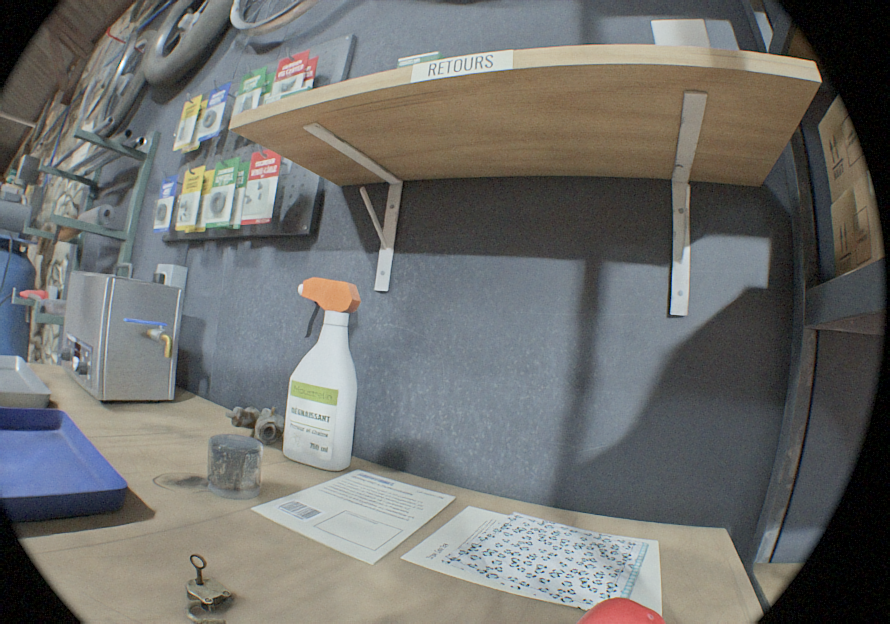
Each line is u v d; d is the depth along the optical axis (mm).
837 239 318
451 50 662
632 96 324
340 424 556
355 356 669
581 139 432
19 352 1420
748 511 375
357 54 765
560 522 445
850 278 233
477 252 597
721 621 203
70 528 230
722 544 339
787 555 328
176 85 1163
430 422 597
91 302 612
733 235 435
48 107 2766
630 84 307
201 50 1023
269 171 718
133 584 202
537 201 565
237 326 811
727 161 383
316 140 532
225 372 815
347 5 811
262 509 387
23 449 313
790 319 386
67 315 691
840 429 326
